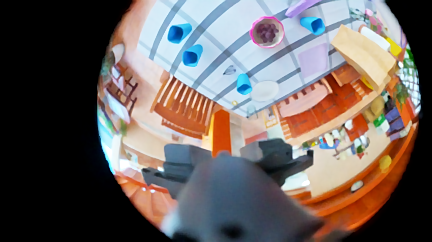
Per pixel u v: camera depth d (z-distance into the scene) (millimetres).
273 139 91
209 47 338
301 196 1544
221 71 445
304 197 1453
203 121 763
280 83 585
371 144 900
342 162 1177
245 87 488
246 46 373
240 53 394
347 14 221
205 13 222
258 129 3065
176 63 338
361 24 234
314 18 224
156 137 2853
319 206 771
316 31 274
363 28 239
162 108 462
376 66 176
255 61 440
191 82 446
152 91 1371
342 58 474
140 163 1438
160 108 447
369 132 1029
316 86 657
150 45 205
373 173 488
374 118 811
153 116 1982
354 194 414
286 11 266
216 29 287
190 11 192
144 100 1432
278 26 301
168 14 154
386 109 748
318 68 523
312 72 546
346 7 187
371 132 994
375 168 539
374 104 736
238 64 436
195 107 727
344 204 402
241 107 702
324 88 620
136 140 1729
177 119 552
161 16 140
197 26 252
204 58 369
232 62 421
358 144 946
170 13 155
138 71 707
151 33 167
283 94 673
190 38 279
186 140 3250
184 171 51
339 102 1085
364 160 873
